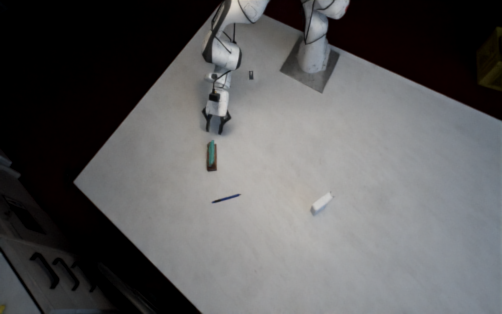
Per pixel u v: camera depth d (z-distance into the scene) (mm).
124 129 1247
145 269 1792
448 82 2311
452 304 845
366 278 895
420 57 2461
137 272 1787
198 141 1188
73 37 2948
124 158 1175
